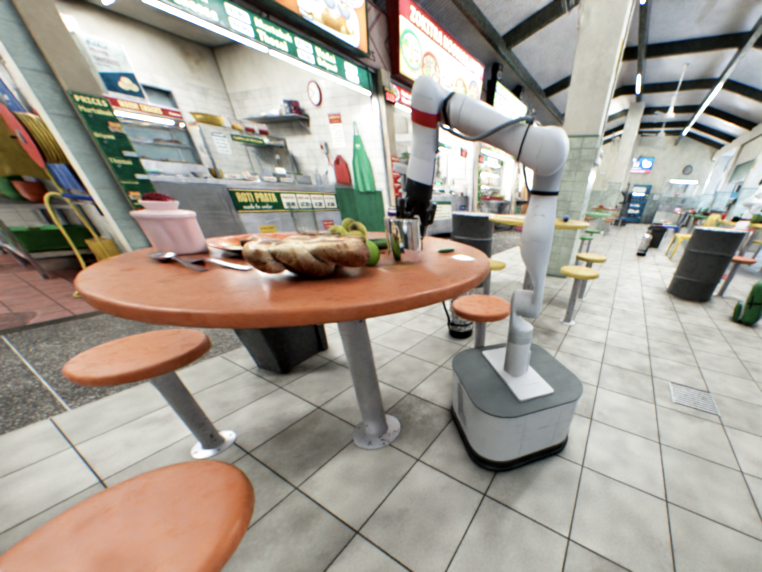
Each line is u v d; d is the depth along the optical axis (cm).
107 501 42.9
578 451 111.3
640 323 235.1
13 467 92.1
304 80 387.5
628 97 879.4
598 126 271.5
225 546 38.9
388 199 415.6
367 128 377.8
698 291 297.1
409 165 68.9
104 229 252.9
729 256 275.5
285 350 142.9
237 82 443.9
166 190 222.1
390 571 72.9
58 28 155.6
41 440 101.8
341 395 132.9
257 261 44.2
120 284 43.6
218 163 478.5
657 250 626.7
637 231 1041.8
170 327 182.7
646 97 870.0
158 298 39.6
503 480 98.0
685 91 806.4
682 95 836.6
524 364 101.1
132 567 36.0
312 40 270.5
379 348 173.9
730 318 258.5
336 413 122.3
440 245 92.3
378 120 364.8
